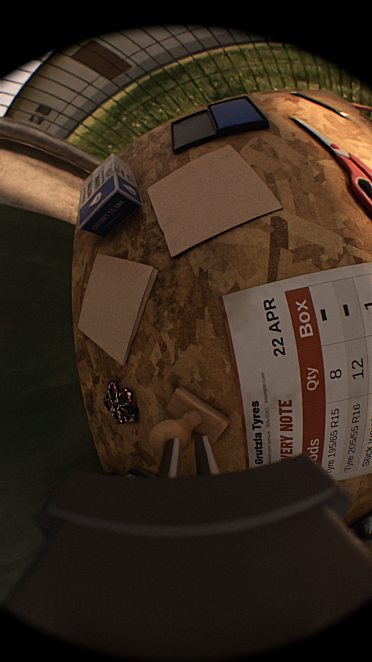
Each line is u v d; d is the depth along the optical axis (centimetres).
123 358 22.5
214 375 17.4
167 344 19.8
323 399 12.3
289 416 13.9
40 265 33.7
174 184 17.1
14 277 27.4
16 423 26.3
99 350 26.1
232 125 10.9
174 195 17.2
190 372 18.7
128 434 24.7
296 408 13.6
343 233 9.9
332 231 10.4
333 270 11.0
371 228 8.0
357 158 5.4
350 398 10.9
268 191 12.5
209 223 15.8
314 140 7.8
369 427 9.6
